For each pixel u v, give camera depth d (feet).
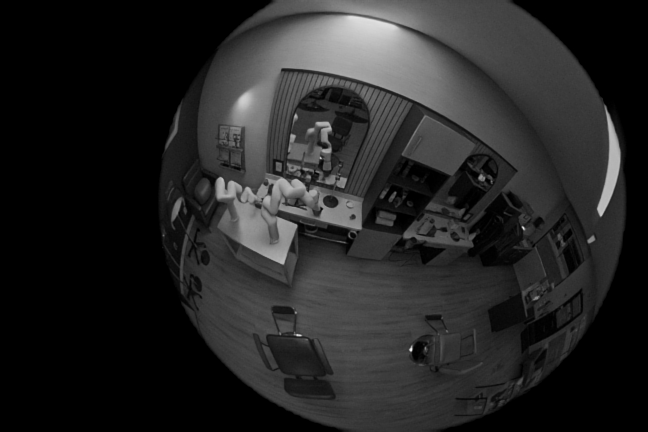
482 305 8.592
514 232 8.504
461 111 4.478
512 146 5.416
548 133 3.330
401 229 6.703
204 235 3.658
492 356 5.434
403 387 3.482
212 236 4.075
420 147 3.996
